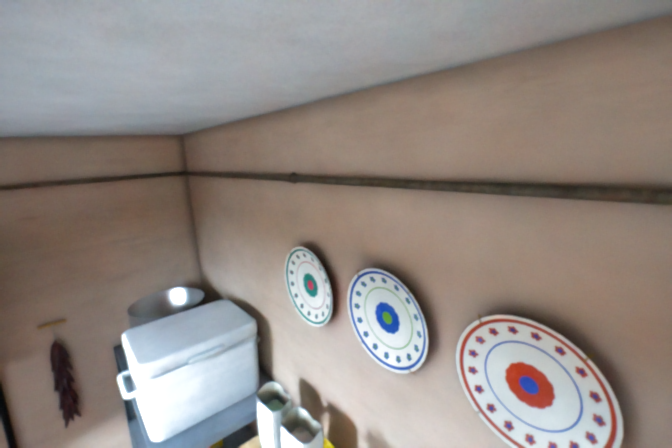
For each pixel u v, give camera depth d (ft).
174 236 5.913
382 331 2.603
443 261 2.131
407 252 2.346
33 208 4.697
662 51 1.252
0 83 1.668
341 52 1.465
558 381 1.669
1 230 4.517
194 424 3.723
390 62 1.684
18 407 4.820
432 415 2.402
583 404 1.598
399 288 2.356
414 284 2.342
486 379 1.974
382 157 2.387
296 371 3.904
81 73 1.569
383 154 2.375
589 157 1.471
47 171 4.750
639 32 1.291
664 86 1.262
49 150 4.740
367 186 2.476
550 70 1.532
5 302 4.617
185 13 0.986
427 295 2.270
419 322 2.264
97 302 5.292
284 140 3.335
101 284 5.300
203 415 3.774
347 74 1.898
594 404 1.550
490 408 1.963
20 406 4.833
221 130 4.483
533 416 1.795
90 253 5.168
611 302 1.491
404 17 1.109
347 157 2.667
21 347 4.772
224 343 3.810
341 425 3.343
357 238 2.726
